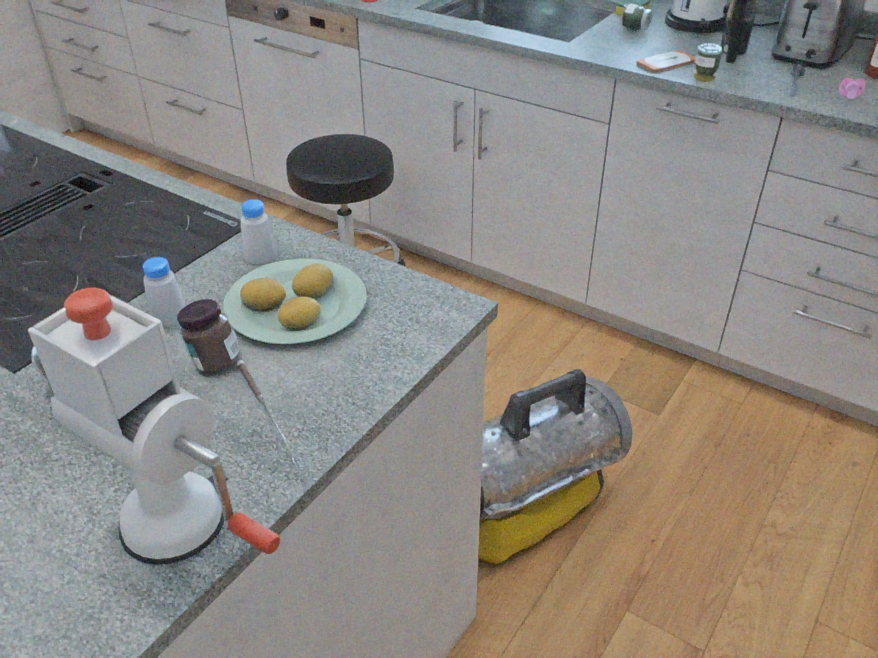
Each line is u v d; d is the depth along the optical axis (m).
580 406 2.056
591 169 2.485
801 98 2.076
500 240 2.839
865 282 2.198
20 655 0.933
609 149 2.415
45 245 1.570
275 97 3.091
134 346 0.876
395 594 1.513
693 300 2.528
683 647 1.931
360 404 1.240
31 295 1.448
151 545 1.011
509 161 2.640
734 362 2.644
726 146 2.213
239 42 3.044
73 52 3.662
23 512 1.088
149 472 0.906
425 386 1.307
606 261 2.634
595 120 2.395
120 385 0.879
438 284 1.475
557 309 2.925
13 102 3.769
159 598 0.987
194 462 0.965
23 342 1.349
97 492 1.113
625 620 1.985
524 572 2.089
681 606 2.013
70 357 0.860
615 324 2.835
